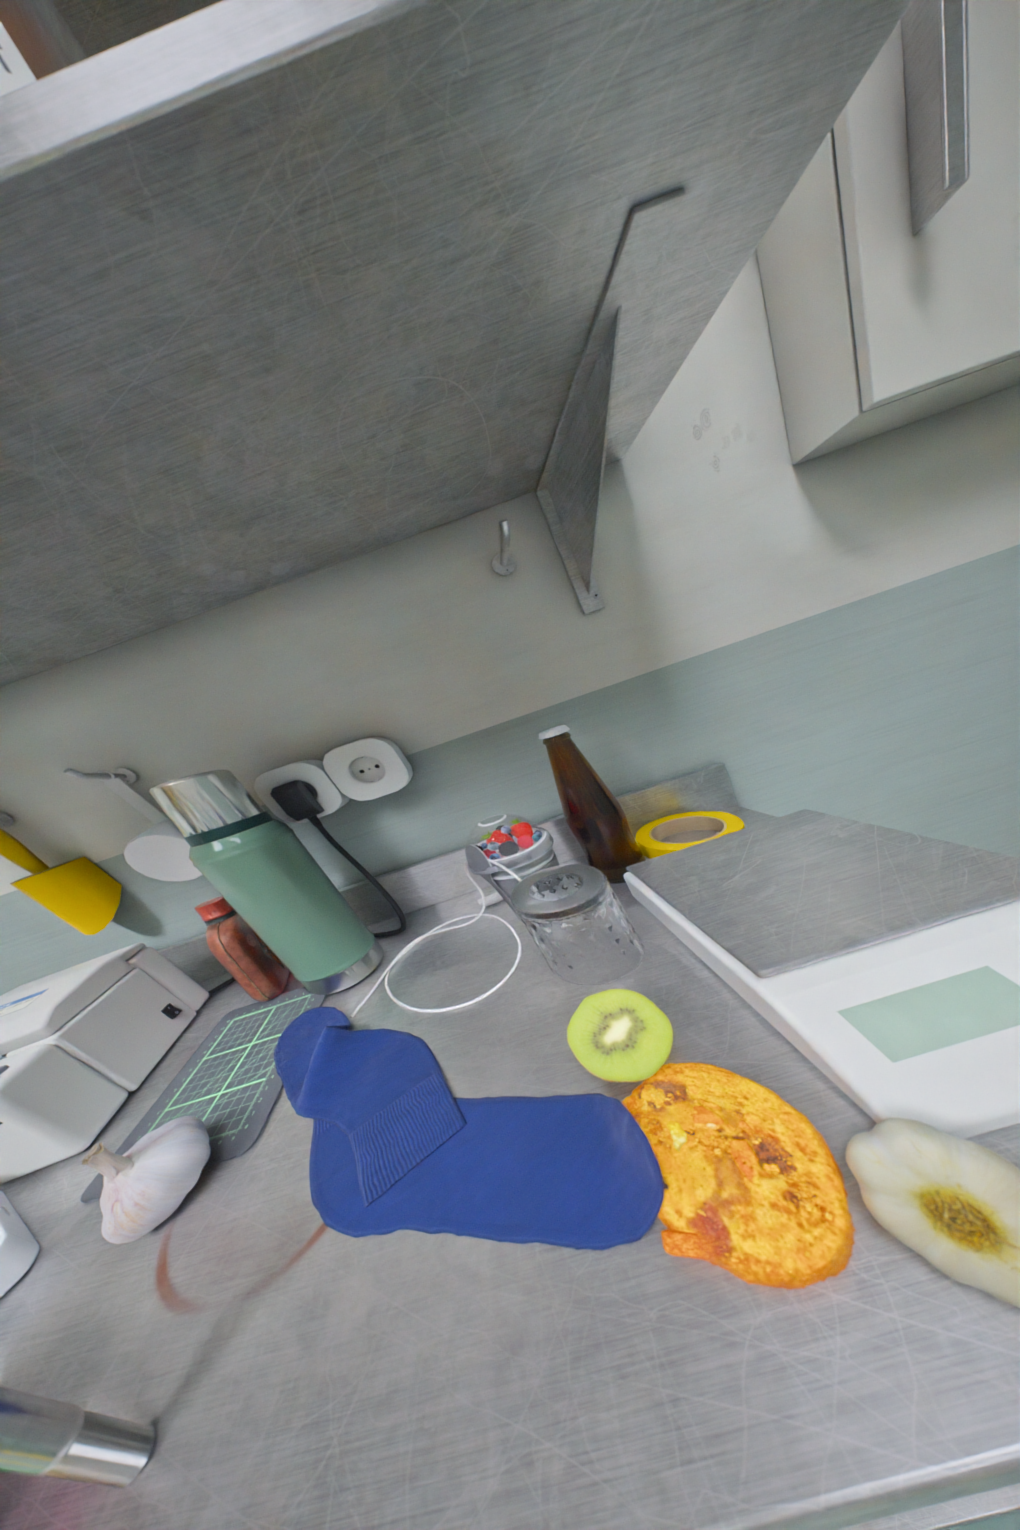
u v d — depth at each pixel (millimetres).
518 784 476
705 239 189
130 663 389
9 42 132
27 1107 277
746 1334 124
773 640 439
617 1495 107
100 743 415
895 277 276
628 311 210
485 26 110
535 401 254
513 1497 111
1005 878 207
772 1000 194
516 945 367
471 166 136
